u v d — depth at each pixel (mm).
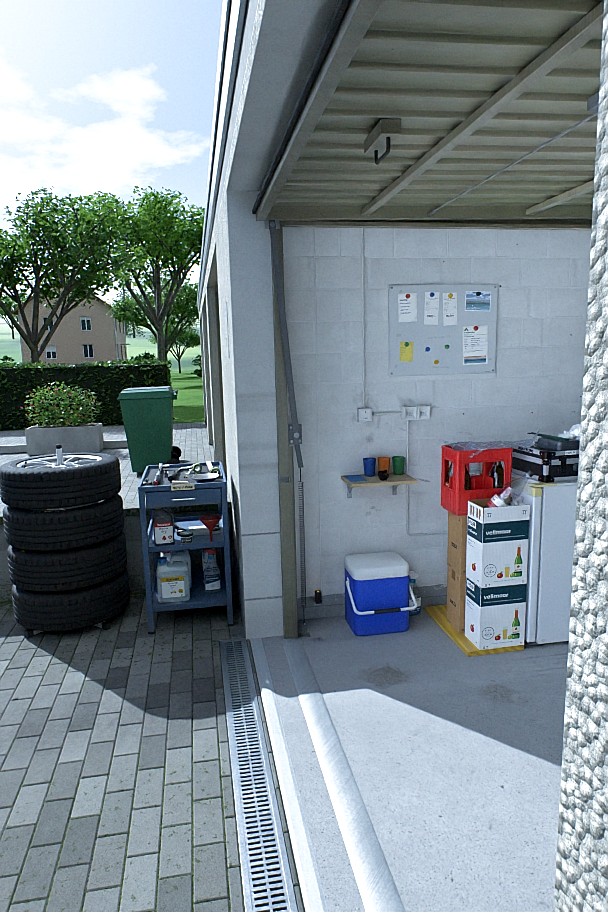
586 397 315
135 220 33959
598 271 300
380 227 2973
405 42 1344
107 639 3272
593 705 323
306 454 3298
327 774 2173
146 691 2754
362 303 3197
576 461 2960
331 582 3449
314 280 3149
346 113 1701
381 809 2007
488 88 1605
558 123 1886
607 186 290
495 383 3421
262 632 3242
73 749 2357
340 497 3373
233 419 3262
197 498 3243
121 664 3001
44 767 2257
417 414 3314
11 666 3008
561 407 3517
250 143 2214
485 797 2049
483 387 3412
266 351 2996
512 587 2973
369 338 3251
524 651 3028
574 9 1210
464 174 2350
